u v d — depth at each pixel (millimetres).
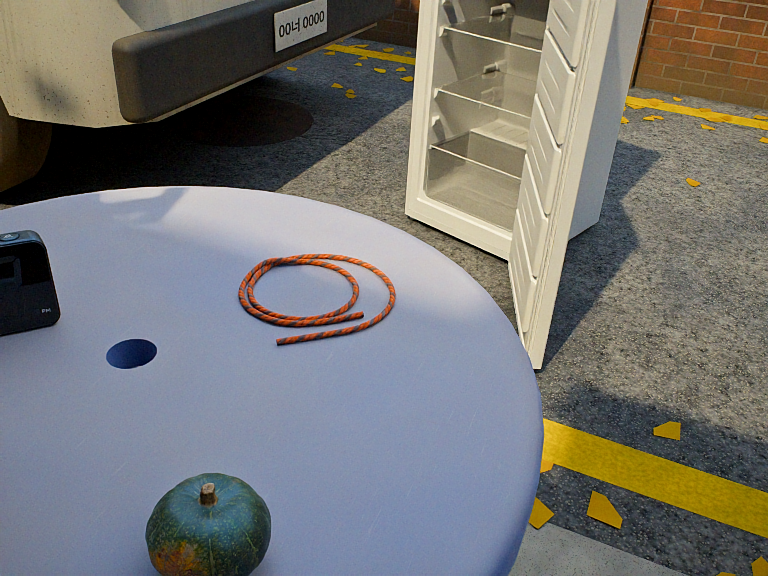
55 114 1919
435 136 2181
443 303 707
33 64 1863
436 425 562
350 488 505
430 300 710
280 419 560
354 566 452
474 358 636
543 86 1634
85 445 526
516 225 1887
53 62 1848
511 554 487
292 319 665
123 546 455
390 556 459
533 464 536
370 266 749
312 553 458
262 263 735
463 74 2159
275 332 654
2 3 1804
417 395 591
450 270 760
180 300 690
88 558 446
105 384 583
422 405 581
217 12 2062
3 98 1947
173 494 432
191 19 1977
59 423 544
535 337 1633
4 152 2099
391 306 690
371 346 643
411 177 2243
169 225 814
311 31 2483
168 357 617
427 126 2135
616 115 2121
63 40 1814
